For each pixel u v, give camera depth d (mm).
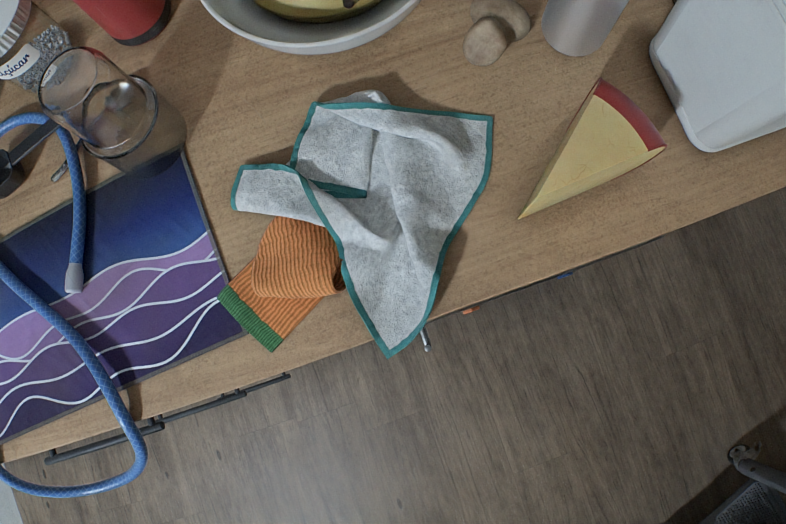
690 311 1267
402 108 409
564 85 423
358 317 399
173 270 407
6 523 1233
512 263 401
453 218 405
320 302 402
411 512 1217
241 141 425
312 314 400
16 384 397
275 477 1240
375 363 1276
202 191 419
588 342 1265
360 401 1263
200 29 444
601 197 407
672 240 1297
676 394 1236
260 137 425
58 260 412
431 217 397
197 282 405
